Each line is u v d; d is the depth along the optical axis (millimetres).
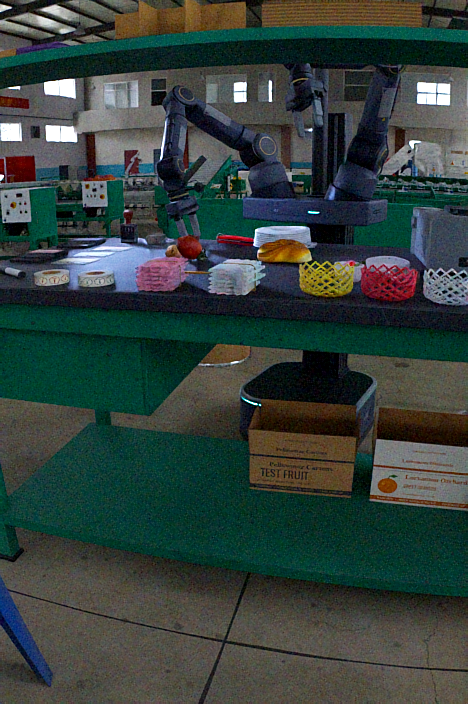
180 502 1600
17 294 1207
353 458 1567
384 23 894
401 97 29451
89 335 1306
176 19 1058
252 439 1601
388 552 1372
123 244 1800
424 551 1368
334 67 1480
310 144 31537
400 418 1710
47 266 1443
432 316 1009
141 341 1277
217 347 3103
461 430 1667
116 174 34888
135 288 1168
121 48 979
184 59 1097
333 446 1561
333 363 2288
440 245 1242
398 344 1086
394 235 3095
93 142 34424
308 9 916
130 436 1989
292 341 1137
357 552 1377
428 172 12146
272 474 1637
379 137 1712
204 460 1831
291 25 933
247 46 974
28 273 1355
